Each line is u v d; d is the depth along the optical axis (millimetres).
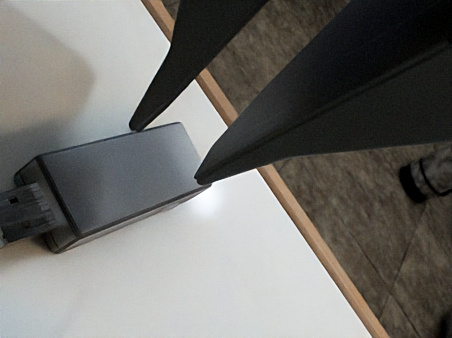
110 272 170
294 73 135
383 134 109
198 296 192
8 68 170
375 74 102
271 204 242
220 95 244
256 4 98
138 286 176
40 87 176
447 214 2988
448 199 3081
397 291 2285
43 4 190
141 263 180
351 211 2256
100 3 211
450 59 93
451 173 2579
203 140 225
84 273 163
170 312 181
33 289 150
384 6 121
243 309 206
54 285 155
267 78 2173
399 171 2744
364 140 112
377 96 103
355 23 127
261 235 229
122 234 179
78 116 183
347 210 2236
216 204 216
